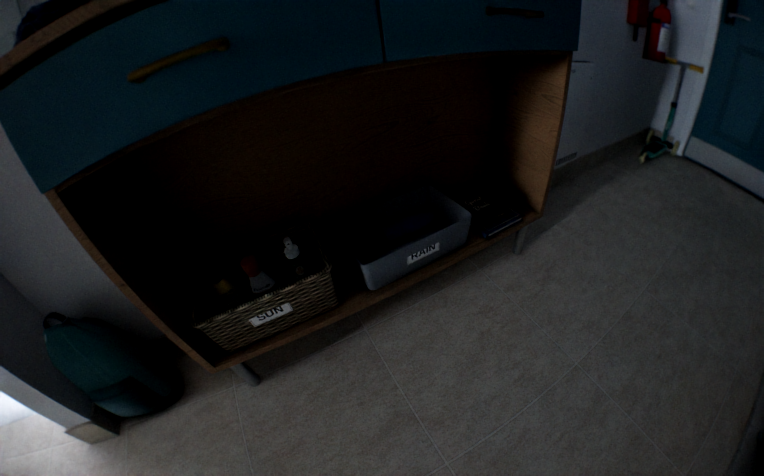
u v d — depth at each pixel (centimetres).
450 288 85.5
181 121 28.1
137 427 54.8
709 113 108.7
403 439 54.1
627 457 40.0
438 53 36.6
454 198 87.4
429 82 63.7
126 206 40.8
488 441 51.0
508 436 51.0
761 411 30.3
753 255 68.1
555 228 99.9
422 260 67.2
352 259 67.3
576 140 97.9
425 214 76.3
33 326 39.6
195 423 57.7
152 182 46.6
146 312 38.2
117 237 35.4
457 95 69.3
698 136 121.7
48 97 16.5
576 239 93.9
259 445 54.2
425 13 32.2
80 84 18.2
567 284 79.7
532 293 79.5
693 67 98.7
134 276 37.1
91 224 29.2
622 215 100.4
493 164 90.3
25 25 12.1
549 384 58.1
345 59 31.8
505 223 75.5
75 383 42.5
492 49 39.8
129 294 35.1
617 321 66.3
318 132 58.9
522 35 40.4
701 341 53.3
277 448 53.7
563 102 57.7
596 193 114.2
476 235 75.9
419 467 49.0
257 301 49.8
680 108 126.1
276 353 74.1
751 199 94.7
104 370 44.9
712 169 119.8
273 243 66.3
